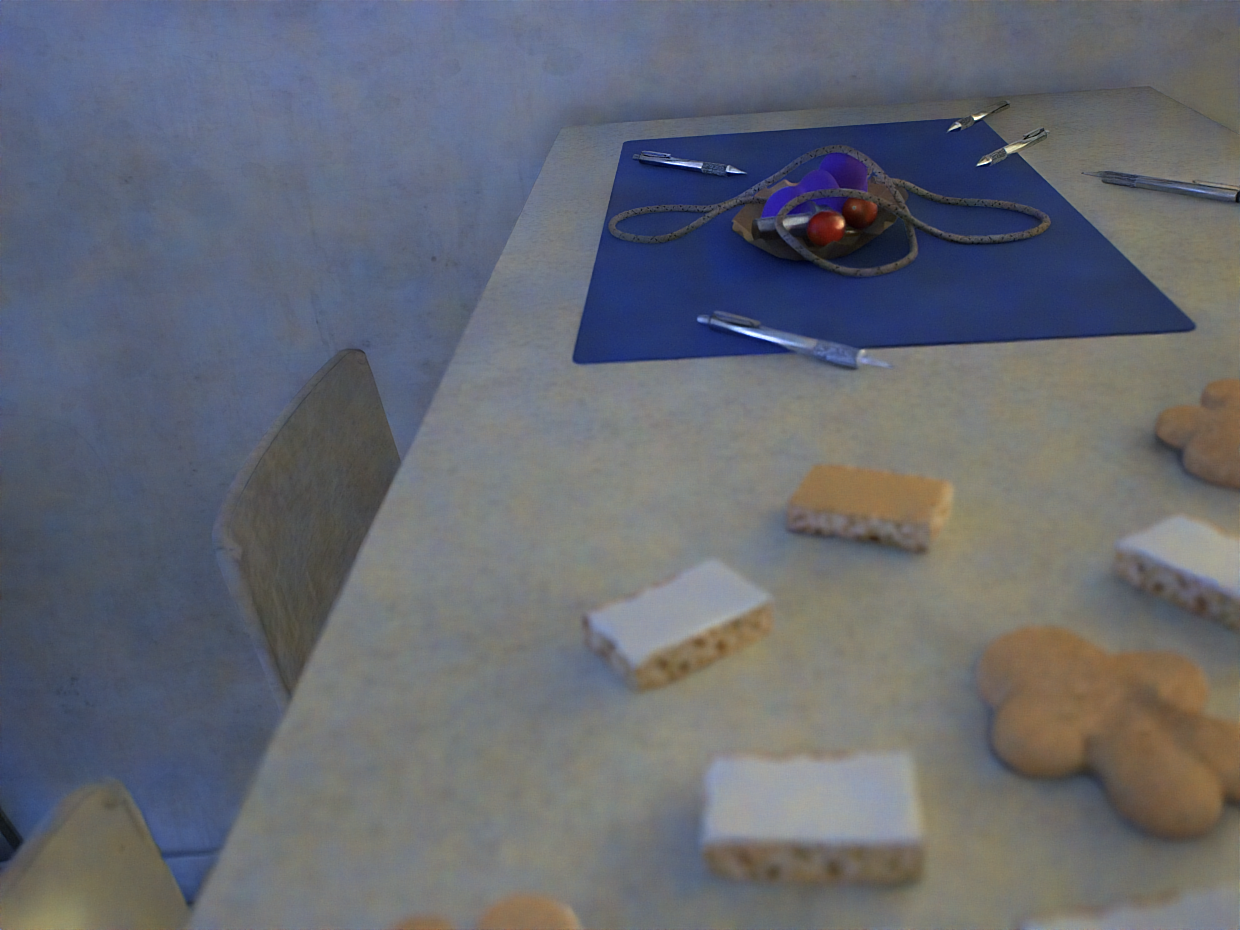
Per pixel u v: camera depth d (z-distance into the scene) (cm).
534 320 77.7
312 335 145.4
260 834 37.8
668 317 75.8
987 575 47.4
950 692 41.3
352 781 39.6
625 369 69.2
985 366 65.5
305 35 130.0
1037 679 39.6
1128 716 37.7
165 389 148.7
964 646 43.5
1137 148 104.4
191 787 177.1
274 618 84.8
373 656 45.8
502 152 135.4
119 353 146.7
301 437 96.9
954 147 109.3
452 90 132.4
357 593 49.9
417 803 38.5
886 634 44.5
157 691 169.3
